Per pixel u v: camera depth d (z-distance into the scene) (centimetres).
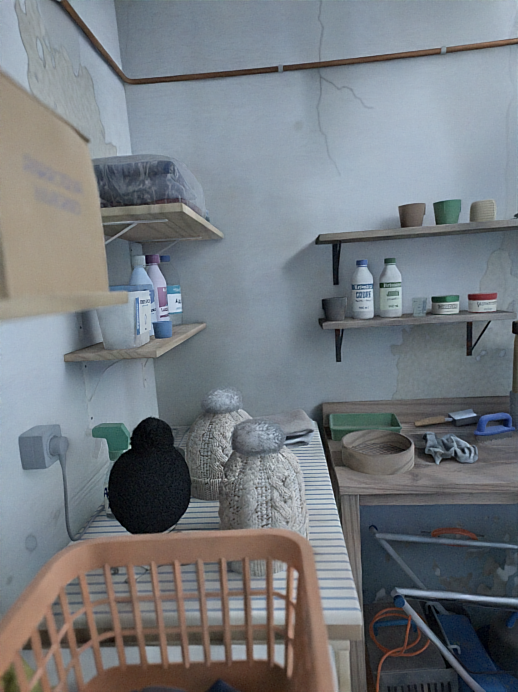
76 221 53.4
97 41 127.8
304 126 154.1
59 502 98.8
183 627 62.4
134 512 80.8
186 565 86.4
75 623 75.1
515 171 152.3
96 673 68.0
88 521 105.4
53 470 96.9
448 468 125.9
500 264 157.2
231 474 84.9
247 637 62.2
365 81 150.8
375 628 150.6
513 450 136.0
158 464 82.6
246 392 170.3
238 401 115.3
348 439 140.0
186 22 151.4
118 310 103.2
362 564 178.3
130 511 80.7
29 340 90.3
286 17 149.3
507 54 147.3
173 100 155.4
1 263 37.9
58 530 98.0
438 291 160.0
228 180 158.4
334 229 158.8
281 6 148.9
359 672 129.6
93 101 128.6
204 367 169.7
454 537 174.2
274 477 82.7
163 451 84.3
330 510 103.2
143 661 62.7
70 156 52.6
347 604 74.0
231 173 158.0
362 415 163.2
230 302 165.2
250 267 162.7
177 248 163.2
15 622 49.8
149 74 154.6
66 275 49.2
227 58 152.3
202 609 62.1
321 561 85.2
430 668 137.0
